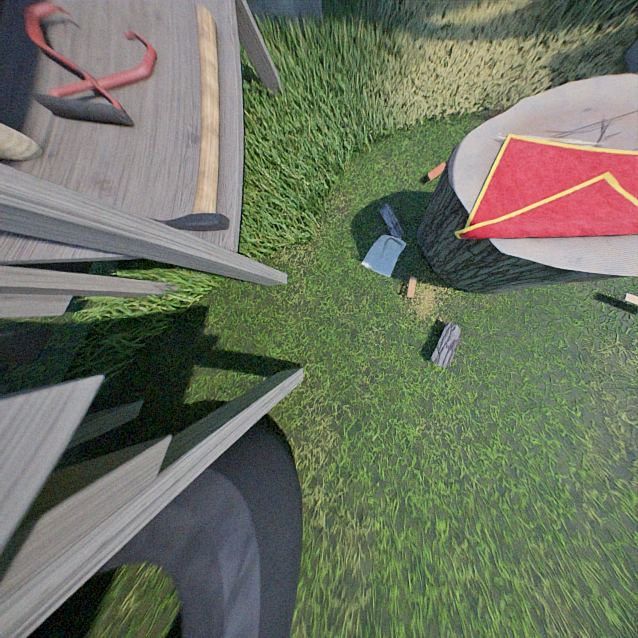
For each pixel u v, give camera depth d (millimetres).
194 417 611
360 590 518
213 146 505
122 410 569
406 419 590
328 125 890
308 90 919
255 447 484
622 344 648
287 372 573
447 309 681
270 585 402
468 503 546
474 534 535
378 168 871
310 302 698
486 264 431
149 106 560
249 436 503
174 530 396
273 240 734
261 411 406
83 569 220
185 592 382
